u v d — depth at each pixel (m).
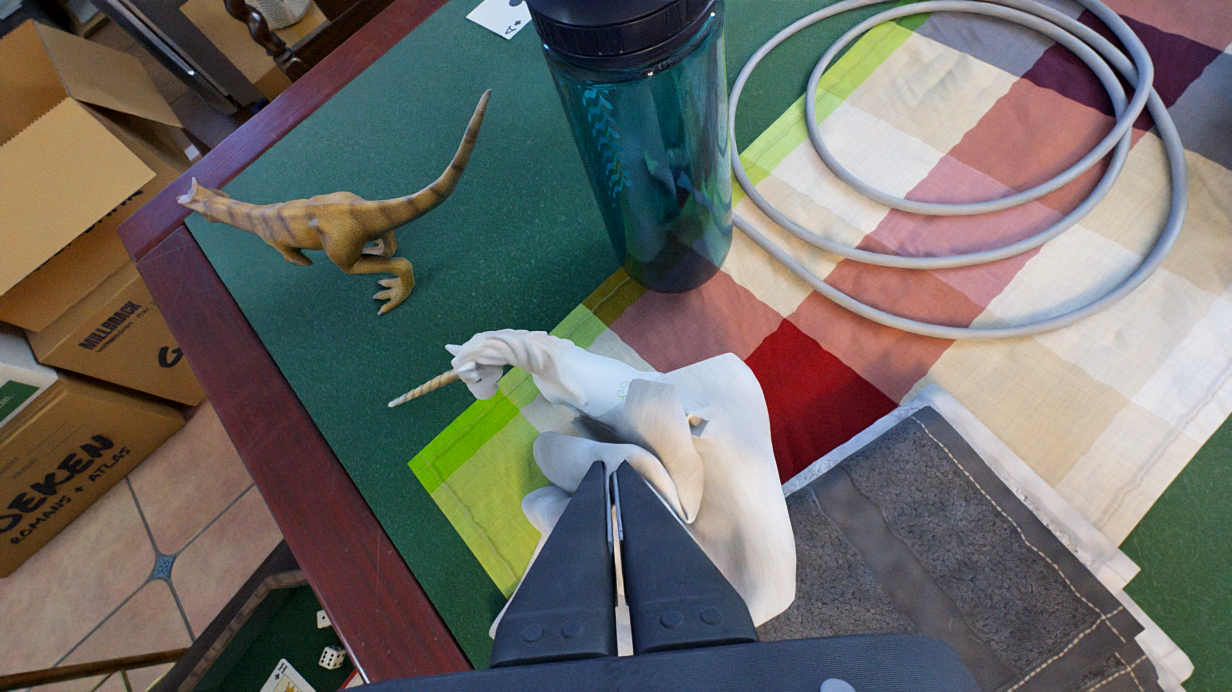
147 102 0.979
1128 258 0.296
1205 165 0.306
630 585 0.135
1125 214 0.305
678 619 0.119
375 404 0.363
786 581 0.224
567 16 0.172
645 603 0.125
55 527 1.240
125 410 1.171
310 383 0.380
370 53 0.504
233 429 0.379
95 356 1.080
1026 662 0.219
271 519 1.156
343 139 0.468
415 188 0.429
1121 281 0.292
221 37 1.096
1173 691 0.223
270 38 0.832
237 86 1.601
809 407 0.302
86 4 2.111
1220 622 0.233
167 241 0.467
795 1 0.418
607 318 0.349
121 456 1.233
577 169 0.401
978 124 0.345
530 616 0.124
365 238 0.340
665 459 0.241
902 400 0.293
